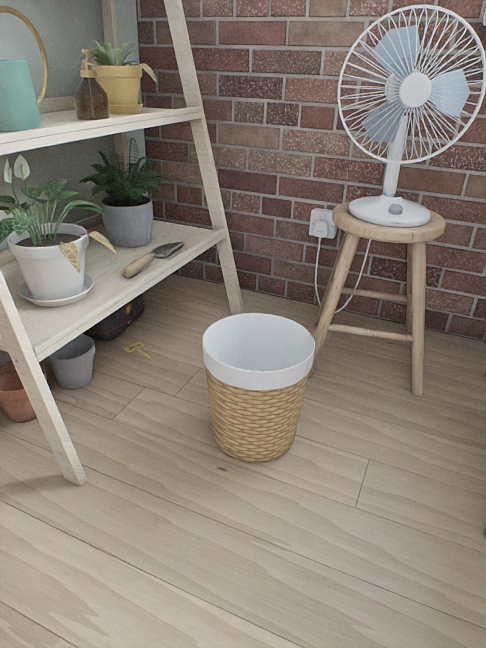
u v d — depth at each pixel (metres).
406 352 1.474
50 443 0.951
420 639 0.730
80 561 0.832
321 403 1.242
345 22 1.305
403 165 1.414
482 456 1.085
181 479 1.004
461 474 1.035
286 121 1.496
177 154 1.708
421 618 0.759
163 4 1.489
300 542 0.879
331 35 1.334
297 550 0.864
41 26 1.218
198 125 1.400
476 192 1.360
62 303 1.037
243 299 1.769
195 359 1.408
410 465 1.056
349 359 1.430
